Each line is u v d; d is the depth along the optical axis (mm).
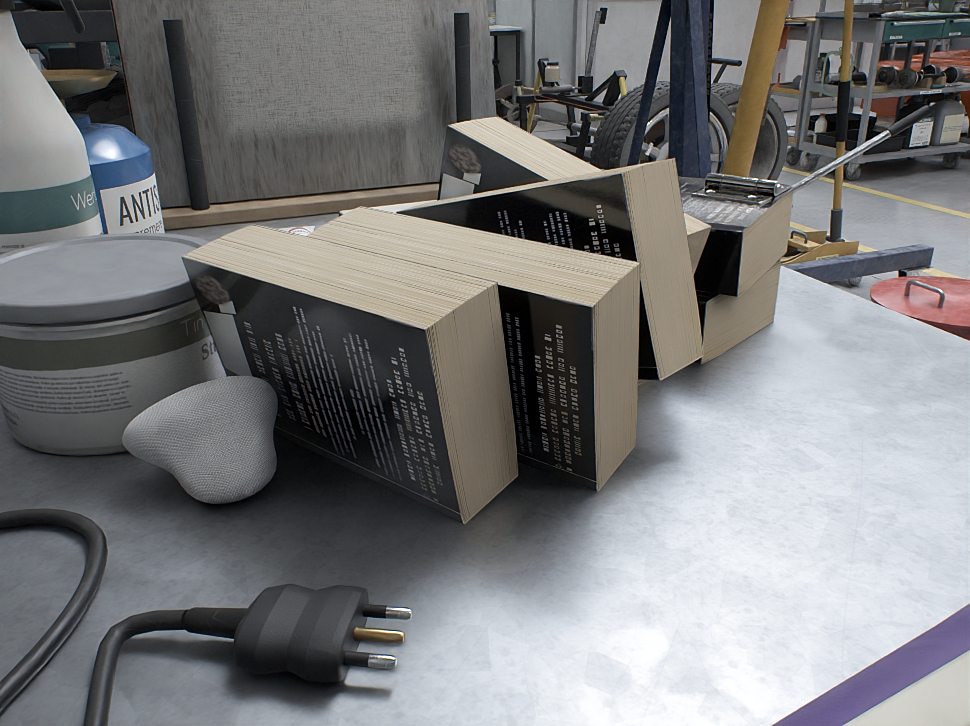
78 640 340
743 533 398
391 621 346
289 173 960
